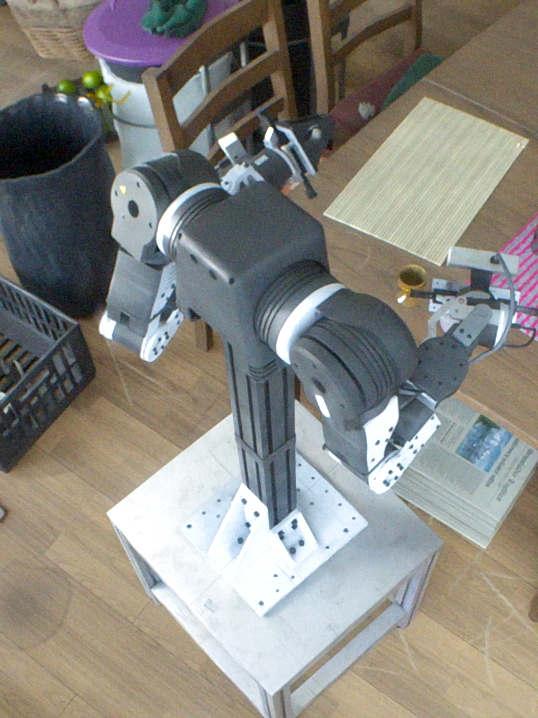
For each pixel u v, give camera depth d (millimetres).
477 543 2066
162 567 1525
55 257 1965
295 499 1445
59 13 2318
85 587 2004
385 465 1035
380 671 1969
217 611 1505
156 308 1037
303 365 847
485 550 2068
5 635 1960
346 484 1587
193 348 2214
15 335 2198
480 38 1638
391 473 1047
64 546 2033
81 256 2004
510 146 1517
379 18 1845
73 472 2093
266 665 1479
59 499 2070
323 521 1552
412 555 1549
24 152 1941
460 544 2070
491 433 1975
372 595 1524
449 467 1944
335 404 860
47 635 1965
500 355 1363
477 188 1475
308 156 1124
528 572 2055
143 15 1727
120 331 1084
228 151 1126
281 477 1327
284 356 869
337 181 1471
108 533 2047
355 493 1582
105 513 2062
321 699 1945
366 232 1432
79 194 1831
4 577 2004
